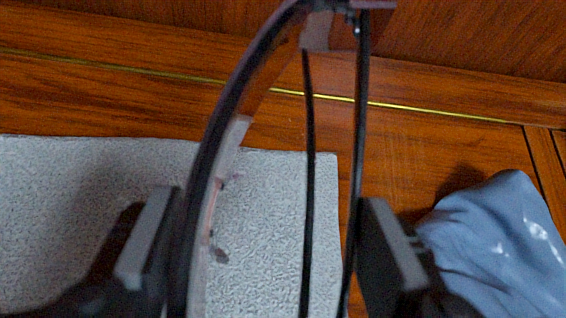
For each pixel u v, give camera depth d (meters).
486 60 0.427
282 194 0.323
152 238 0.085
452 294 0.079
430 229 0.288
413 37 0.406
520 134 0.394
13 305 0.257
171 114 0.353
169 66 0.381
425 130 0.381
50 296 0.263
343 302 0.109
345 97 0.384
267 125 0.360
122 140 0.327
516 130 0.396
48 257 0.274
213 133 0.100
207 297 0.273
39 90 0.347
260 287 0.281
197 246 0.097
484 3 0.367
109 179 0.309
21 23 0.383
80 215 0.291
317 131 0.364
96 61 0.367
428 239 0.281
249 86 0.108
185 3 0.390
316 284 0.287
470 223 0.318
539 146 0.389
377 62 0.421
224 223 0.303
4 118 0.329
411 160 0.361
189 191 0.098
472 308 0.076
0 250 0.273
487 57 0.423
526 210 0.294
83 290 0.068
